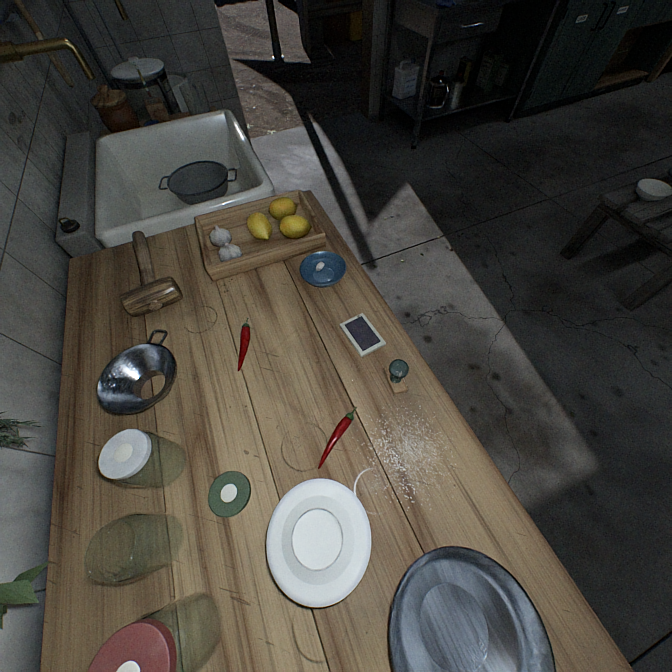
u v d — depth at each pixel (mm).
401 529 441
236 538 443
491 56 2469
